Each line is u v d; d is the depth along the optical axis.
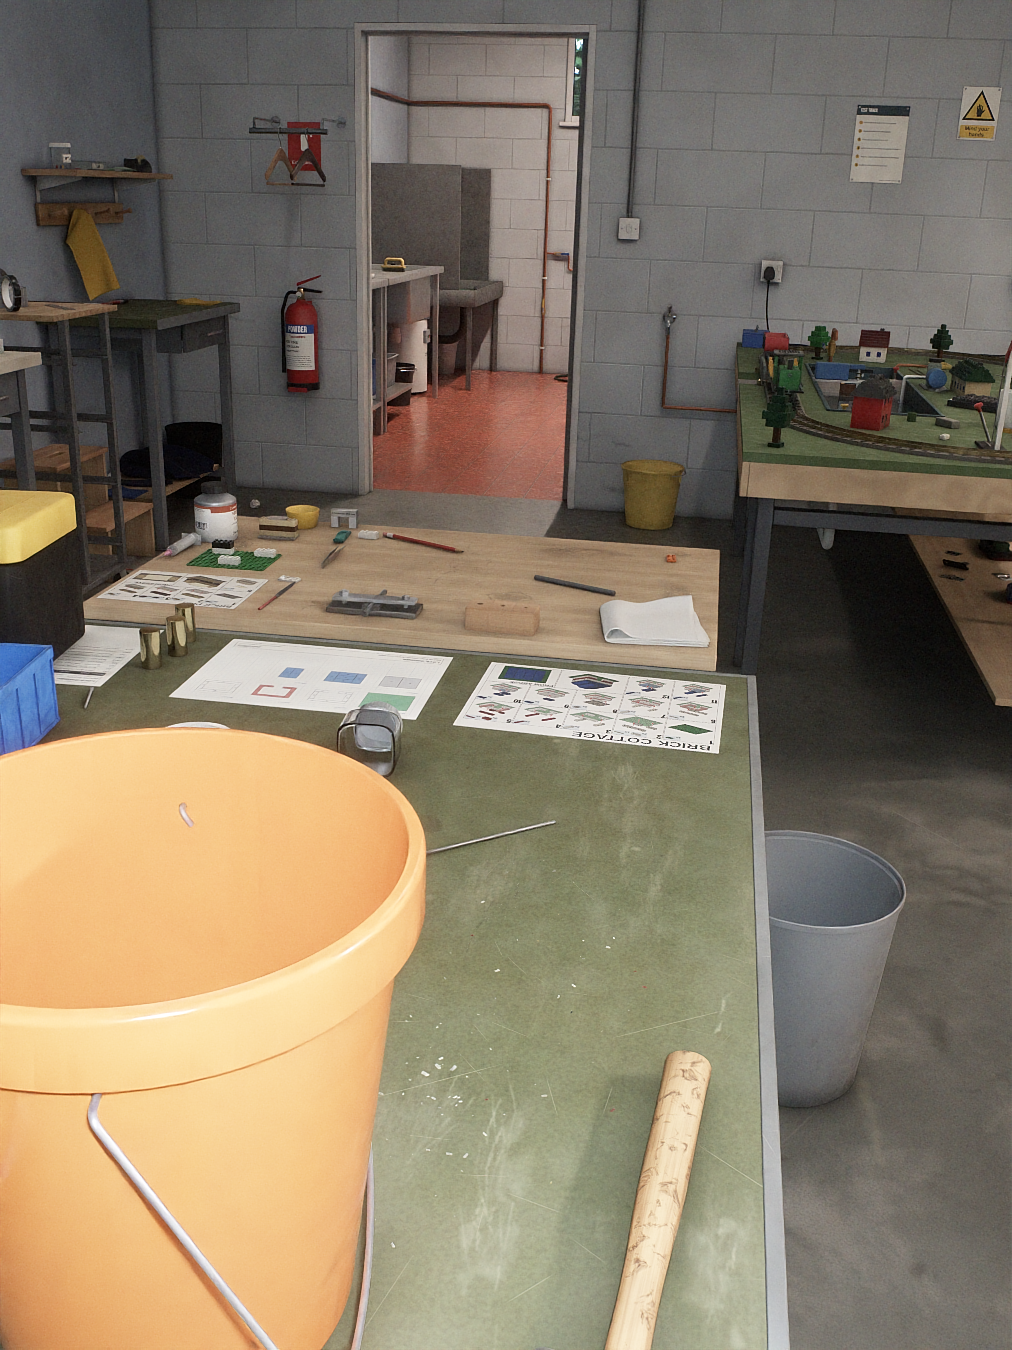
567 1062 0.866
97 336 5.195
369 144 5.501
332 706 1.450
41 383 4.791
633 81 5.163
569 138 9.671
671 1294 0.682
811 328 5.392
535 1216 0.732
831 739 3.413
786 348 4.534
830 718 3.552
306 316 5.577
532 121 9.671
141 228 5.497
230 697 1.467
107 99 5.085
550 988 0.947
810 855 2.138
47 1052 0.457
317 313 5.644
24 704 1.287
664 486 5.437
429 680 1.537
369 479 6.040
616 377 5.602
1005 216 5.110
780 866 2.150
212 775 0.693
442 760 1.323
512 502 5.936
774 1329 0.661
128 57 5.225
